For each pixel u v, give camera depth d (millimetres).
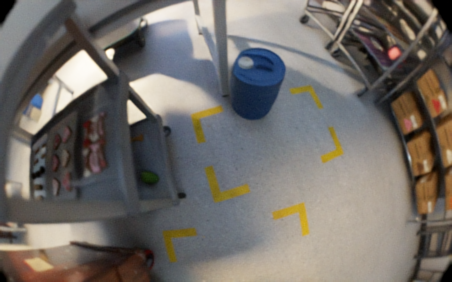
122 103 404
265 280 681
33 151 388
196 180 853
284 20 1239
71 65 1281
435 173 413
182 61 1088
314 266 681
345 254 676
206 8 1330
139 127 770
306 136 897
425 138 503
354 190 790
